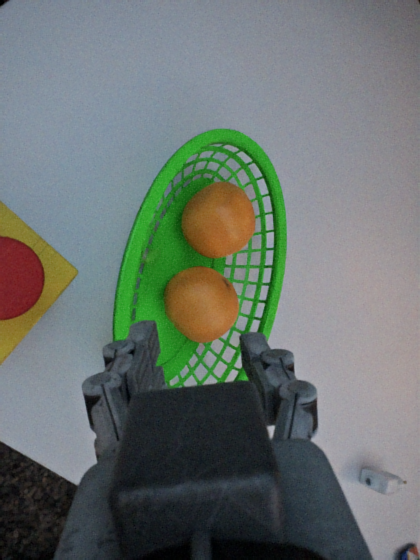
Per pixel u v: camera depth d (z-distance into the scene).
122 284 0.278
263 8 0.414
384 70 0.544
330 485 0.101
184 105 0.361
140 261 0.325
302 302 0.456
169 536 0.078
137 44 0.333
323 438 0.482
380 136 0.541
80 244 0.309
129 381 0.170
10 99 0.279
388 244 0.556
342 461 0.504
